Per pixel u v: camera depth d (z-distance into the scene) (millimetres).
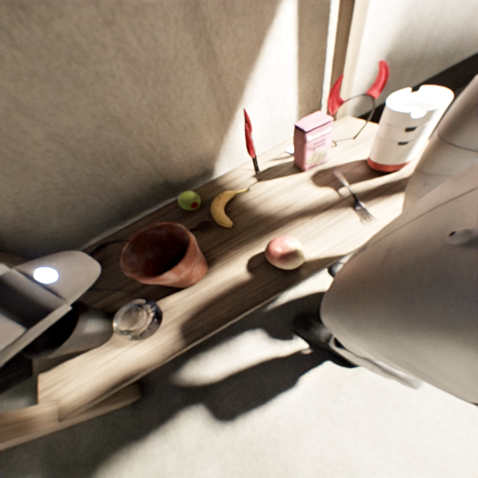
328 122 504
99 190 593
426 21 667
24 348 391
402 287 60
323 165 612
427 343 54
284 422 512
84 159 518
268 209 572
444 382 66
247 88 569
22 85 382
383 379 510
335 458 459
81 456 580
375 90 515
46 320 64
